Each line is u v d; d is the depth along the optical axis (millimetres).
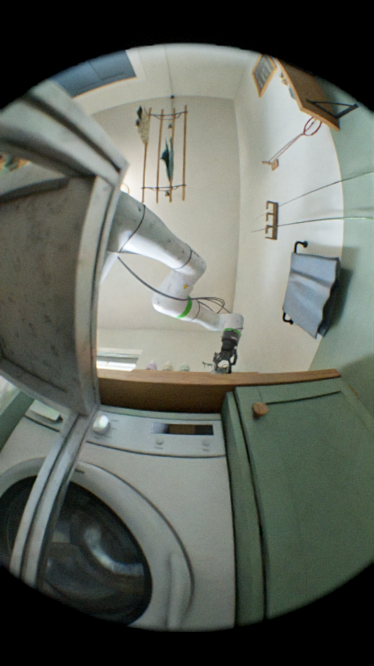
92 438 305
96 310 200
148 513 159
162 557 87
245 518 138
